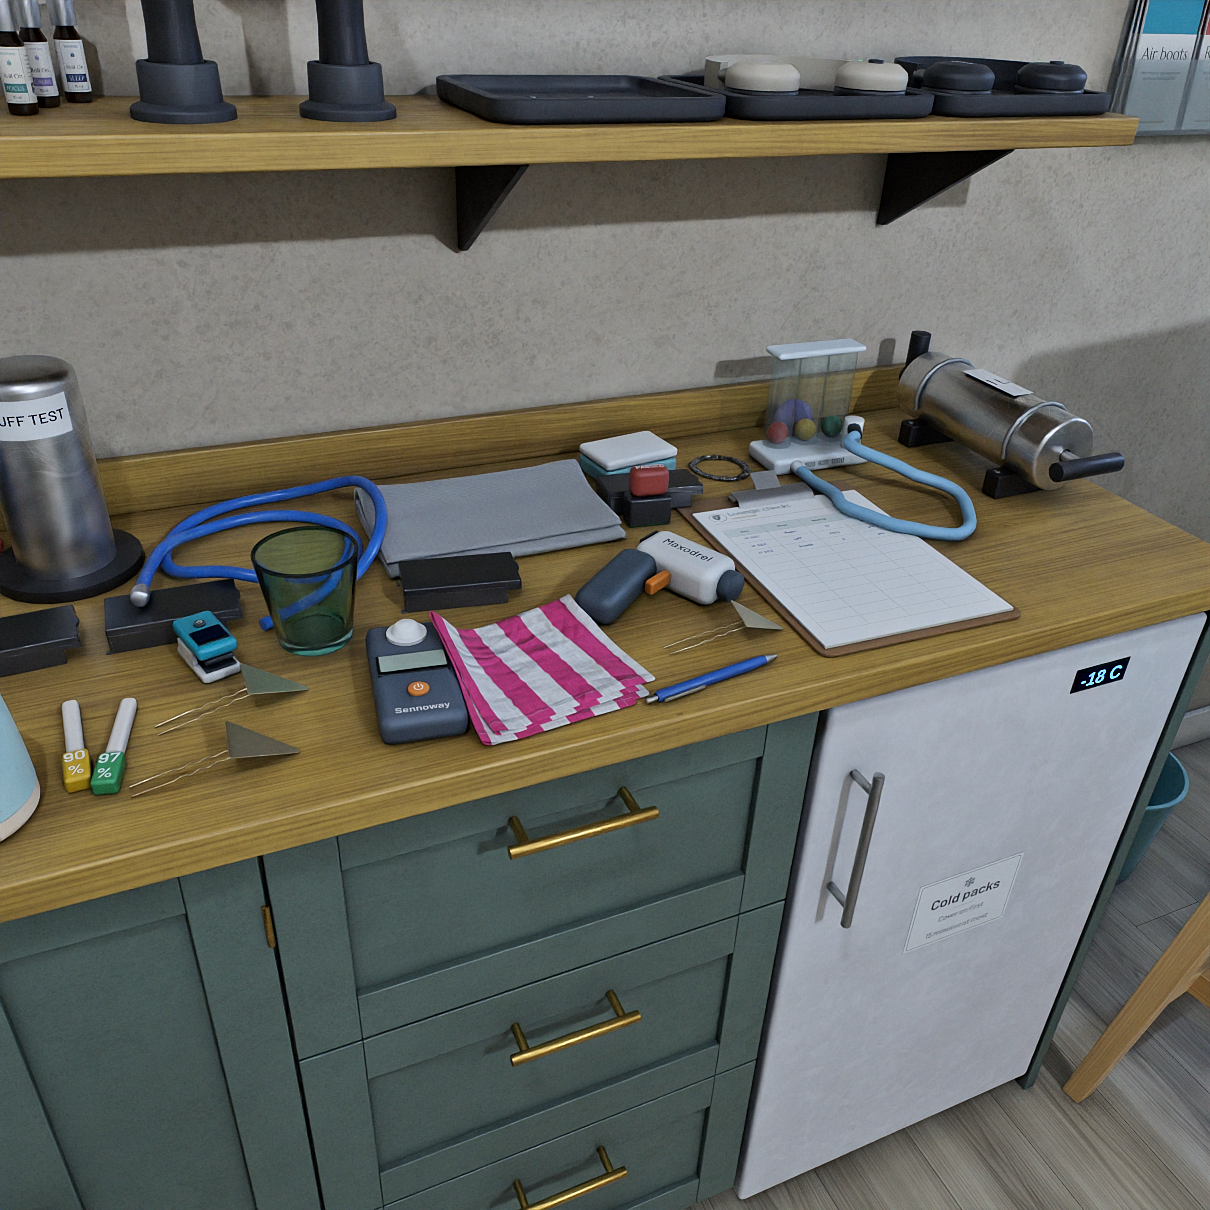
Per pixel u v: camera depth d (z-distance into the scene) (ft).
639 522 3.701
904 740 3.346
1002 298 4.848
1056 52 4.316
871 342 4.665
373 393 3.848
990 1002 4.530
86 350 3.389
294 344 3.646
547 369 4.086
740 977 3.655
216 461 3.684
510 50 3.462
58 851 2.291
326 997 2.867
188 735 2.643
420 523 3.559
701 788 3.115
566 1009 3.338
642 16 3.580
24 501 3.040
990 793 3.707
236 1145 3.055
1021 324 4.975
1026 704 3.525
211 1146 3.013
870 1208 4.639
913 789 3.502
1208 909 4.226
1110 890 4.468
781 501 3.881
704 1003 3.691
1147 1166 4.856
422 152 2.755
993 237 4.653
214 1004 2.712
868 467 4.245
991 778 3.662
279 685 2.767
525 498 3.752
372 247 3.592
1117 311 5.190
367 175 3.473
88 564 3.206
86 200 3.185
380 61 3.323
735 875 3.368
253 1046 2.845
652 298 4.119
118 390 3.487
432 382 3.920
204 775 2.518
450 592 3.173
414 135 2.727
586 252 3.915
